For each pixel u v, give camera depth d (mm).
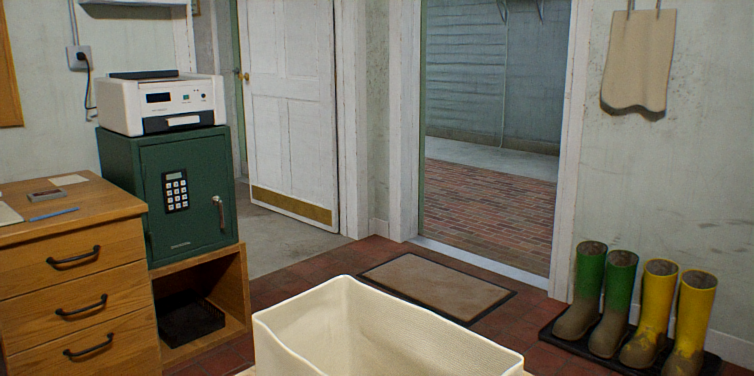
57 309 1479
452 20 6177
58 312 1477
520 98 5706
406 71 2972
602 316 2126
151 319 1696
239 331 2187
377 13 3009
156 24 2149
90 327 1559
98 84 1905
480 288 2570
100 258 1546
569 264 2384
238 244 2115
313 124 3298
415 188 3199
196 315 2294
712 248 1947
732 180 1862
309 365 373
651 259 2036
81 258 1465
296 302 474
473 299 2461
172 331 2166
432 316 443
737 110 1815
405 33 2914
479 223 3518
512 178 4651
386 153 3159
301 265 2887
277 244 3192
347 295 520
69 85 1951
